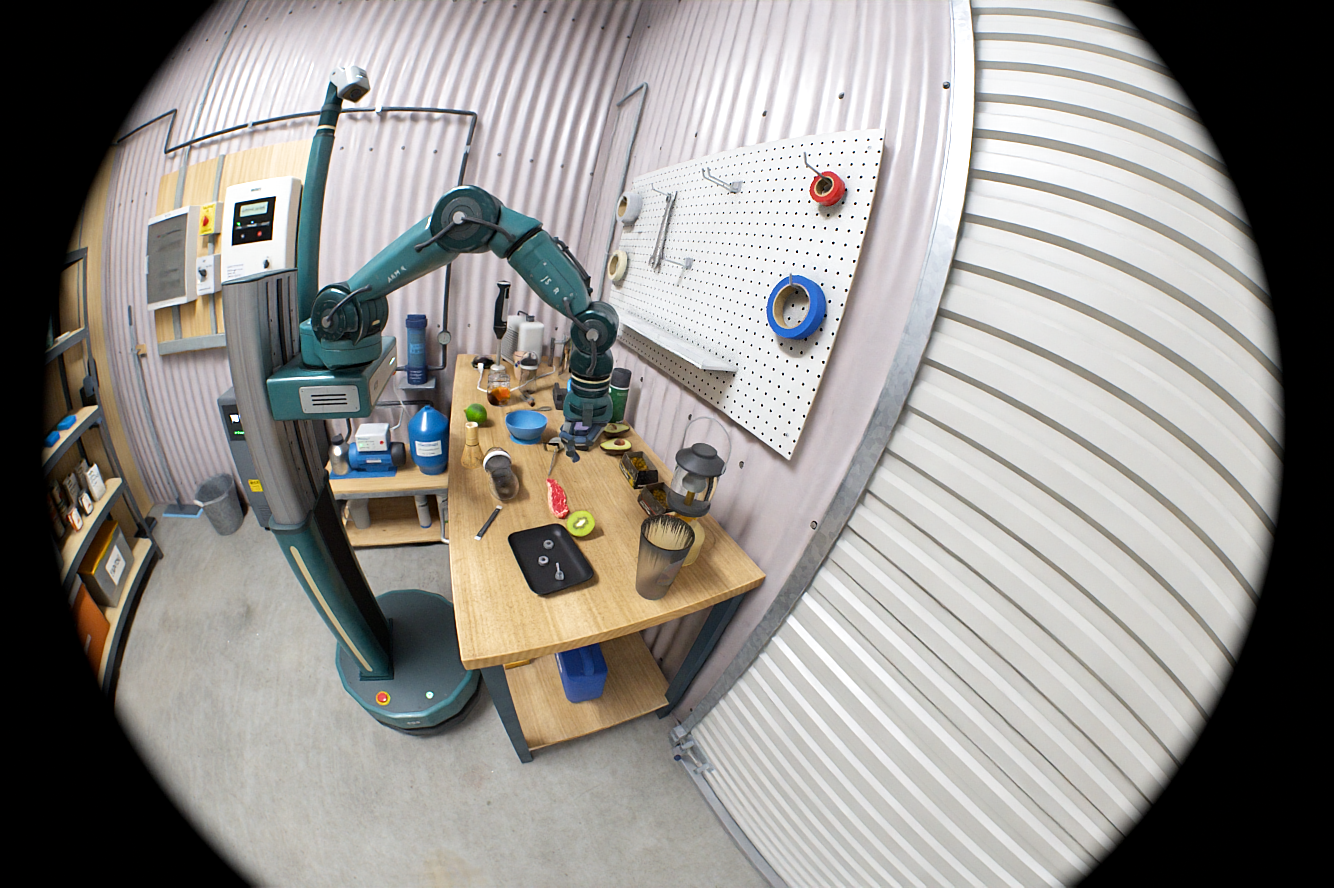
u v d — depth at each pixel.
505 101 1.097
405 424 1.582
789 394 0.622
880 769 0.367
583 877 0.458
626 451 1.021
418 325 1.313
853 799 0.389
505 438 0.975
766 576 0.710
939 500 0.384
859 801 0.378
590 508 0.788
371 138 0.885
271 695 0.531
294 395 0.390
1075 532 0.218
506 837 0.525
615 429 1.109
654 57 1.037
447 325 1.488
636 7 1.011
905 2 0.242
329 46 0.476
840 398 0.561
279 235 0.758
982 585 0.317
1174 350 0.097
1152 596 0.104
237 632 0.621
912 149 0.368
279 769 0.319
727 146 0.736
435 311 1.435
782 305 0.604
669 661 1.086
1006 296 0.288
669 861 0.549
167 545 0.590
